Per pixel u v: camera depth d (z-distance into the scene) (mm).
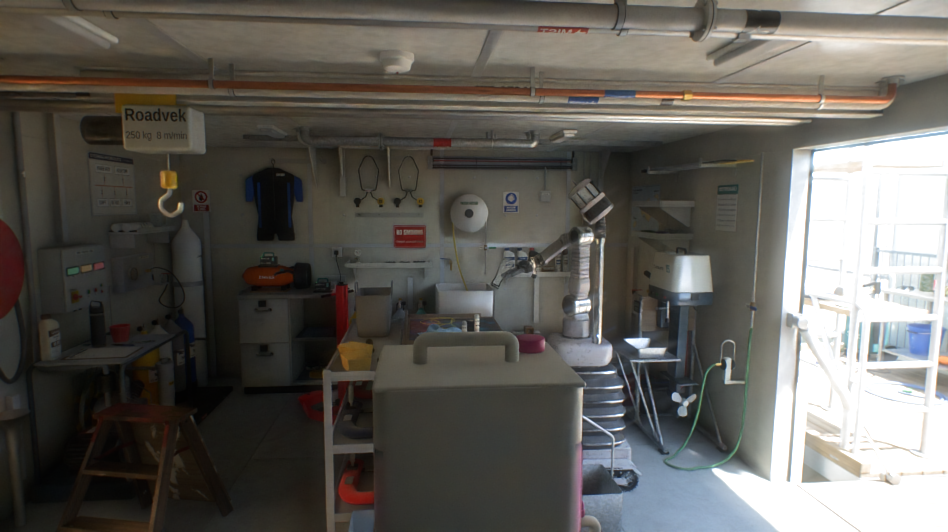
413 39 1708
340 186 4977
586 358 3009
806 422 4088
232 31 1636
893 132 2361
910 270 3391
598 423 3101
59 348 2967
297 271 4604
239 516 2826
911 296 5011
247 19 1222
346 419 2648
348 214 5060
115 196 3824
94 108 2517
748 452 3412
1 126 2782
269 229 4961
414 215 5112
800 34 1280
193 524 2754
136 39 1719
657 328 3938
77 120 3391
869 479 3310
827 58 1907
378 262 5135
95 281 3361
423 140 3693
